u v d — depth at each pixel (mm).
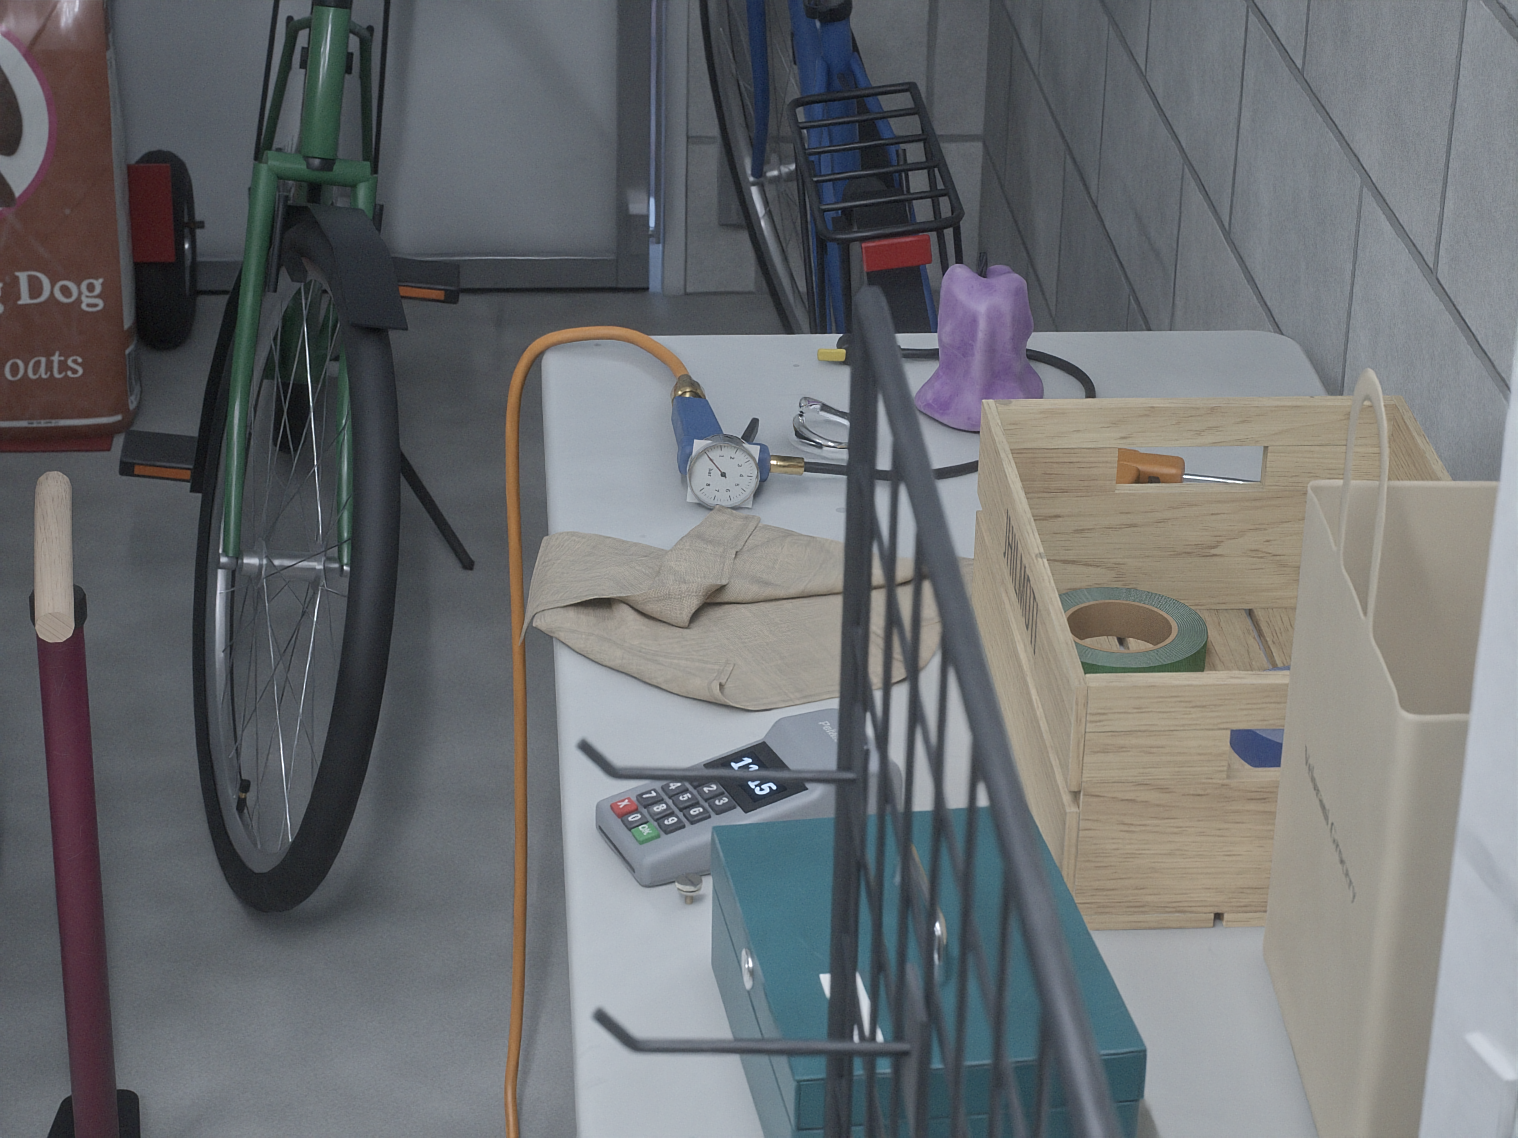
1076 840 2031
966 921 1121
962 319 2663
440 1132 3138
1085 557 2386
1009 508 2226
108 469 4370
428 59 4770
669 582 2410
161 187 4486
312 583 3417
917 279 3152
